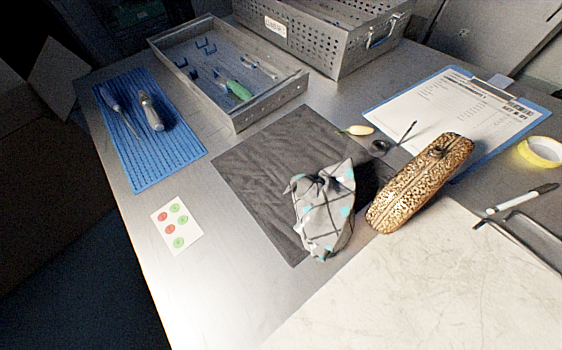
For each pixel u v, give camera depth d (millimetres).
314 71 583
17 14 3598
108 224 1401
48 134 982
